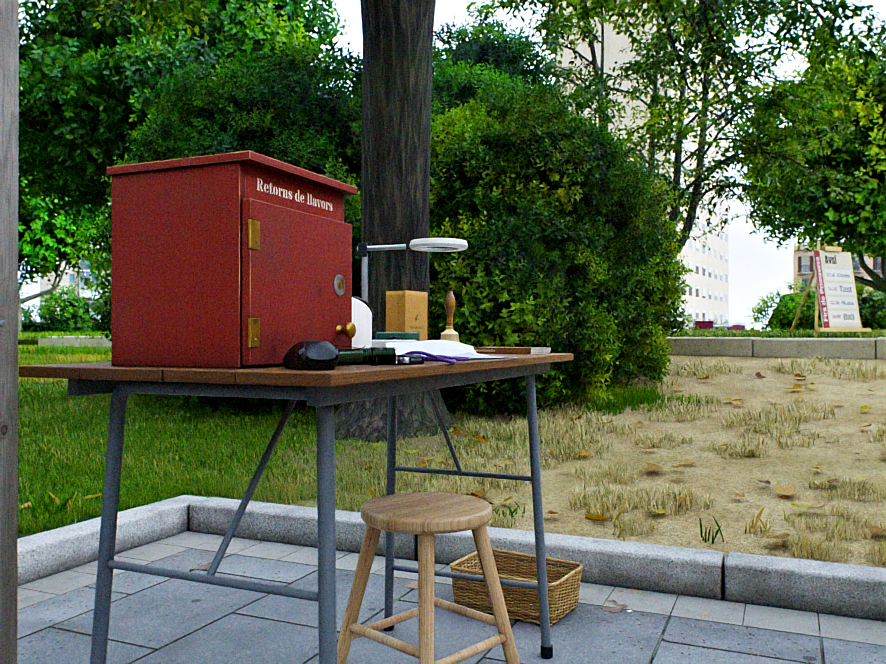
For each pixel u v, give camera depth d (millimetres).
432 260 4950
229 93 5633
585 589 2531
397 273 4548
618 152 5441
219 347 1095
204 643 2091
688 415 4623
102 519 1246
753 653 2027
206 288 1104
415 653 1572
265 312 1107
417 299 2152
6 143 954
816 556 2518
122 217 1169
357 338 1585
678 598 2445
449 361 1288
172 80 5827
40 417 5471
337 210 1317
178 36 19019
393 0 4413
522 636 2140
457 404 5407
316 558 2880
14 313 964
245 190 1093
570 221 5160
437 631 2177
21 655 2011
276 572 2717
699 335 7677
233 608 2360
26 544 2640
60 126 20041
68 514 3073
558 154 5115
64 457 4243
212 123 5657
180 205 1124
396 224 4527
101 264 6369
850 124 24523
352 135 5703
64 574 2687
